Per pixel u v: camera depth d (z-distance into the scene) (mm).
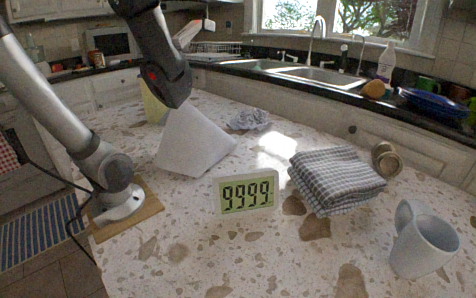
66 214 1179
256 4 1437
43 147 1137
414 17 797
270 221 350
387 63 769
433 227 238
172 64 355
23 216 1092
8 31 131
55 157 1242
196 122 477
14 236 936
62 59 1419
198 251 293
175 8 1693
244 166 496
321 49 1211
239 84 1031
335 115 720
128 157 300
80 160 260
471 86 679
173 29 2077
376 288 231
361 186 336
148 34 295
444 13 651
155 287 237
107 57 1402
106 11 1333
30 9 918
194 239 312
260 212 361
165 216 351
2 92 845
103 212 305
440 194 393
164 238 310
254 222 348
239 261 281
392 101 614
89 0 1185
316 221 348
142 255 278
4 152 902
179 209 368
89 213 328
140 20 274
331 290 237
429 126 482
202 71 1231
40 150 1124
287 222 347
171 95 386
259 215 362
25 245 905
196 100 958
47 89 191
